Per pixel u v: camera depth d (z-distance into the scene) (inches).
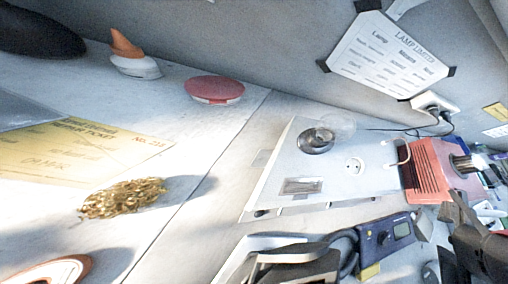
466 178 14.63
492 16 9.42
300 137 9.26
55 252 4.82
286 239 7.81
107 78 8.01
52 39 6.59
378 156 12.53
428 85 15.10
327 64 11.65
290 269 4.77
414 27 9.67
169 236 6.15
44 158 5.67
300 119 10.38
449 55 12.00
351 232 9.48
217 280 5.95
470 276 6.82
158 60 9.93
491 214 12.07
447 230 15.23
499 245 5.52
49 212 5.14
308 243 6.11
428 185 13.44
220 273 6.10
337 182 9.05
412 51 11.17
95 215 5.21
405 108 19.43
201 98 8.99
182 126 8.54
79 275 4.65
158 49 9.64
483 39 10.90
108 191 5.55
